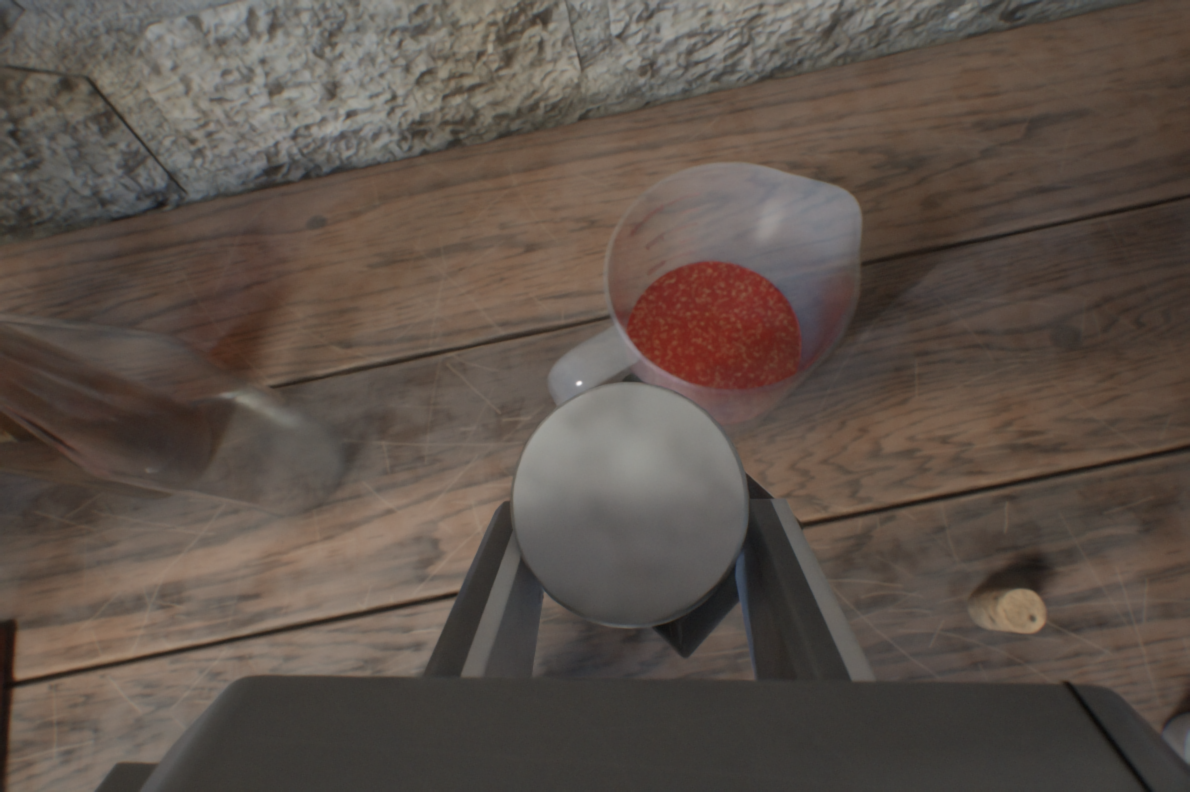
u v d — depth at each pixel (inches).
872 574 15.81
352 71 17.10
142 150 18.33
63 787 15.82
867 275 17.95
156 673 16.40
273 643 16.40
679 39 18.29
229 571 16.98
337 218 19.70
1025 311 17.34
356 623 16.38
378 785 2.27
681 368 15.14
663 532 4.13
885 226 18.30
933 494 16.25
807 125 19.39
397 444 17.60
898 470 16.44
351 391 18.13
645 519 4.16
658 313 15.57
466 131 19.92
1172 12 19.54
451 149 20.13
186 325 19.07
